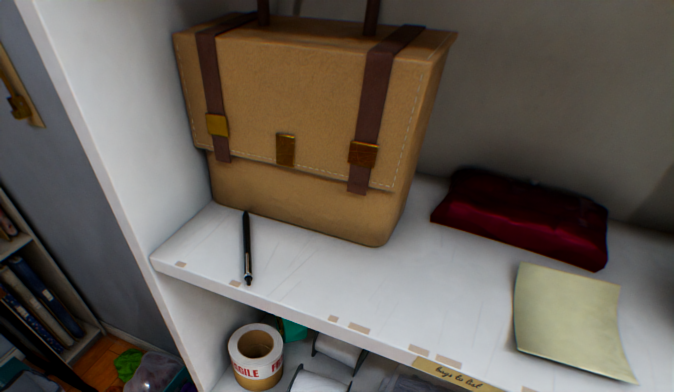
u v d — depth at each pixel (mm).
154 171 348
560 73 344
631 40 305
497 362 296
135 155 320
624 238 395
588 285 335
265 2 289
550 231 357
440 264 371
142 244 374
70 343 1736
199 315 545
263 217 427
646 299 337
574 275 340
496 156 429
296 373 611
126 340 1863
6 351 1737
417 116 261
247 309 707
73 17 228
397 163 295
